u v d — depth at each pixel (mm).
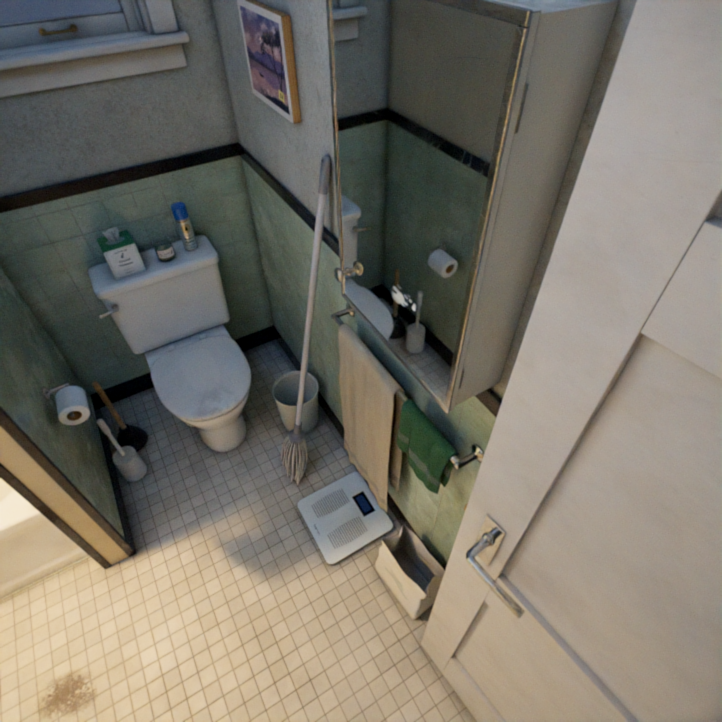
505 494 720
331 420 2236
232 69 1609
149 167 1750
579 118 570
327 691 1514
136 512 1948
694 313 370
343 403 1687
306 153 1334
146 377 2355
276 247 1943
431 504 1506
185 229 1852
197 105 1713
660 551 530
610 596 642
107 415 2299
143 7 1464
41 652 1604
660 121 330
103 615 1680
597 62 527
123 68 1521
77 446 1672
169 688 1527
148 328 1968
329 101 1105
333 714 1473
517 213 625
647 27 312
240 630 1640
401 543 1778
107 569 1791
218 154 1848
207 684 1532
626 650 668
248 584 1744
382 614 1667
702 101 306
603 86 537
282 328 2419
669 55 309
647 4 307
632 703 716
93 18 1484
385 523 1872
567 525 650
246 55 1379
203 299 2014
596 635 714
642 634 622
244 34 1331
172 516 1933
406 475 1610
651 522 522
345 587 1731
